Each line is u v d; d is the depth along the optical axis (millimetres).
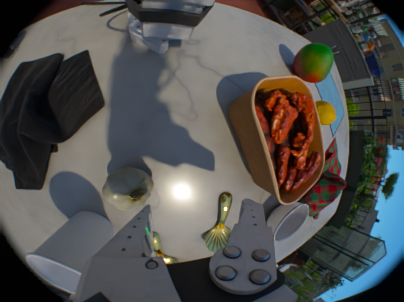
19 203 51
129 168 97
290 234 184
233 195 168
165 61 121
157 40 100
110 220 112
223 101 151
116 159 115
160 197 134
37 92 52
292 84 139
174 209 141
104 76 99
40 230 63
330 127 267
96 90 96
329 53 118
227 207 155
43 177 72
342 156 332
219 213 164
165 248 139
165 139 132
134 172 96
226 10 137
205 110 144
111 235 97
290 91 154
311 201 212
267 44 172
